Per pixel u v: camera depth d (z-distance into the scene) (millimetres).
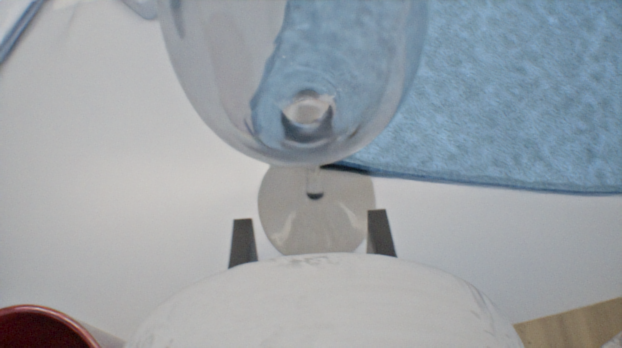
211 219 302
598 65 318
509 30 335
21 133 332
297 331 67
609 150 299
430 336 67
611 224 286
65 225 306
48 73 349
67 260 297
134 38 355
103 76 345
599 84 314
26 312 177
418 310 71
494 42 332
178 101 333
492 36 334
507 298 275
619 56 313
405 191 301
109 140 326
